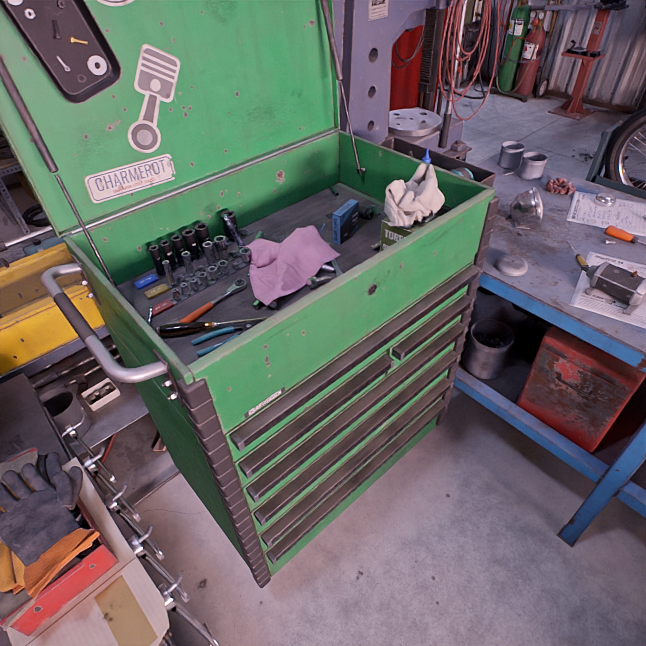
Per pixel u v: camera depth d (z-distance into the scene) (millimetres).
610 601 1477
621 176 2793
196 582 1569
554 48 4682
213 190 1225
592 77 4552
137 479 1857
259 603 1515
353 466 1334
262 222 1368
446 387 1530
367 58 1455
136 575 751
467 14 4755
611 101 4515
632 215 1497
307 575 1571
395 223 1035
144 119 1064
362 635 1438
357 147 1391
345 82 1473
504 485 1774
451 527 1667
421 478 1809
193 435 949
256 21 1136
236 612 1499
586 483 1766
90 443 1570
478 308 1963
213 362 745
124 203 1121
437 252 1069
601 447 1464
